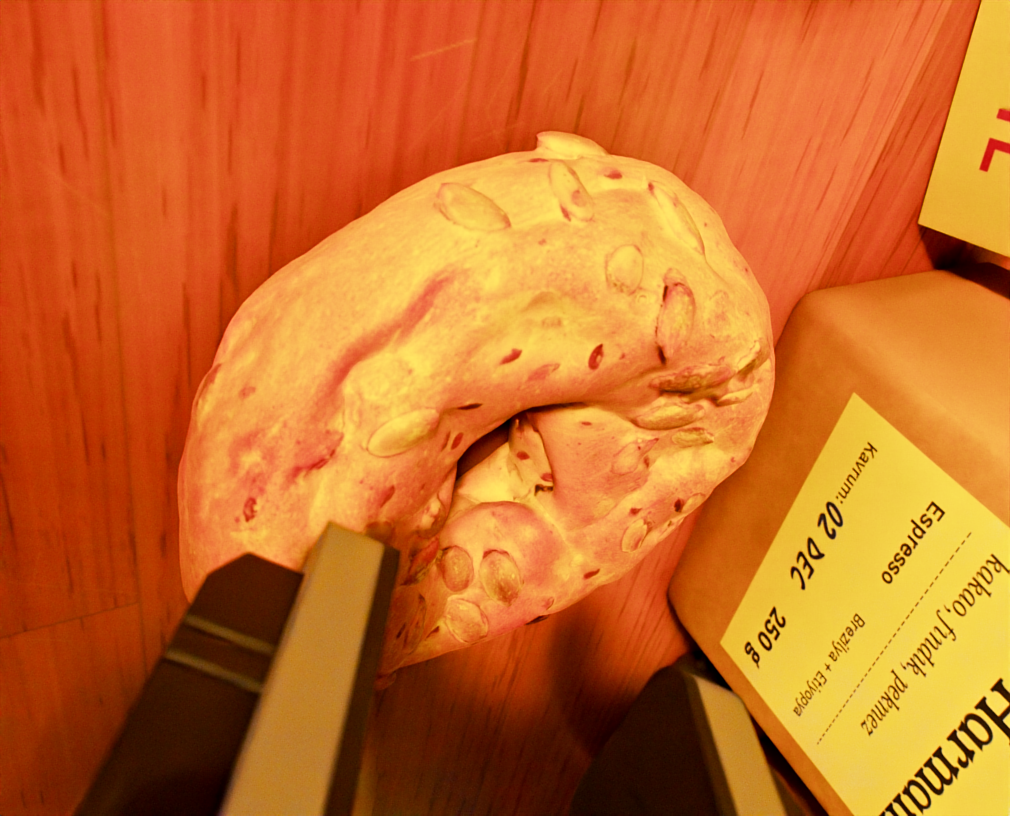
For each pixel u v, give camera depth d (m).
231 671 0.063
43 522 0.125
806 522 0.183
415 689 0.205
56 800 0.166
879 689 0.174
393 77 0.109
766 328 0.132
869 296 0.178
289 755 0.054
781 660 0.197
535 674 0.229
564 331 0.109
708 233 0.123
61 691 0.149
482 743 0.240
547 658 0.227
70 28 0.089
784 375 0.182
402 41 0.106
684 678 0.083
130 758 0.053
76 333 0.110
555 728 0.257
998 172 0.165
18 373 0.109
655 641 0.252
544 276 0.103
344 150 0.112
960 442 0.151
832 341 0.170
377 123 0.111
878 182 0.168
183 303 0.114
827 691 0.186
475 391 0.106
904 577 0.164
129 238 0.105
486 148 0.121
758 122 0.143
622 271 0.107
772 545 0.193
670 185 0.122
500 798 0.271
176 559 0.142
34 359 0.109
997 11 0.149
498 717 0.235
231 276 0.115
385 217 0.104
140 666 0.154
